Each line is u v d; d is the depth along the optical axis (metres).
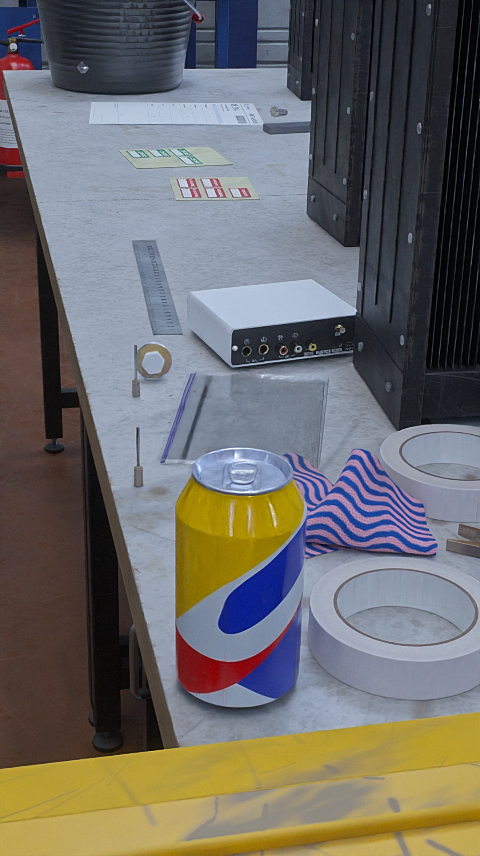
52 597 2.312
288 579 0.612
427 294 0.917
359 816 0.381
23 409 3.103
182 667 0.641
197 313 1.125
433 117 0.863
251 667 0.622
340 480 0.794
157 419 0.978
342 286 1.302
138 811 0.380
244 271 1.342
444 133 0.869
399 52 0.918
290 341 1.082
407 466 0.854
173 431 0.952
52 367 2.791
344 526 0.784
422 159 0.874
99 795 0.399
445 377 0.950
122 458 0.913
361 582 0.723
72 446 2.912
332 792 0.390
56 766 0.421
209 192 1.656
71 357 1.168
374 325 1.022
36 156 1.843
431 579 0.723
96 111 2.184
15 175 4.257
